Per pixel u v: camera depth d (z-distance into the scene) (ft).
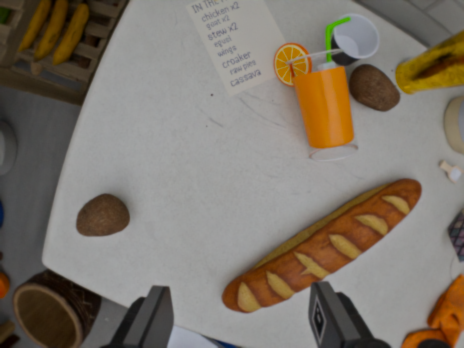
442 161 1.160
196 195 1.163
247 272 1.130
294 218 1.188
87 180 1.138
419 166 1.195
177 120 1.133
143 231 1.167
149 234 1.169
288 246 1.144
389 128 1.172
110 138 1.127
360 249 1.041
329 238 1.052
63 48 2.109
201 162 1.152
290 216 1.186
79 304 2.706
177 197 1.160
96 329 4.105
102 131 1.123
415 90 1.082
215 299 1.207
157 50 1.104
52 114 3.776
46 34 2.081
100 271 1.175
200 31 1.102
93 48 2.265
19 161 3.809
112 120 1.121
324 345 0.266
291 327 1.237
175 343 1.554
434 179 1.205
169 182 1.153
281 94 1.141
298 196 1.180
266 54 1.122
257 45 1.117
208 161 1.153
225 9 1.097
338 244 1.040
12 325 3.951
